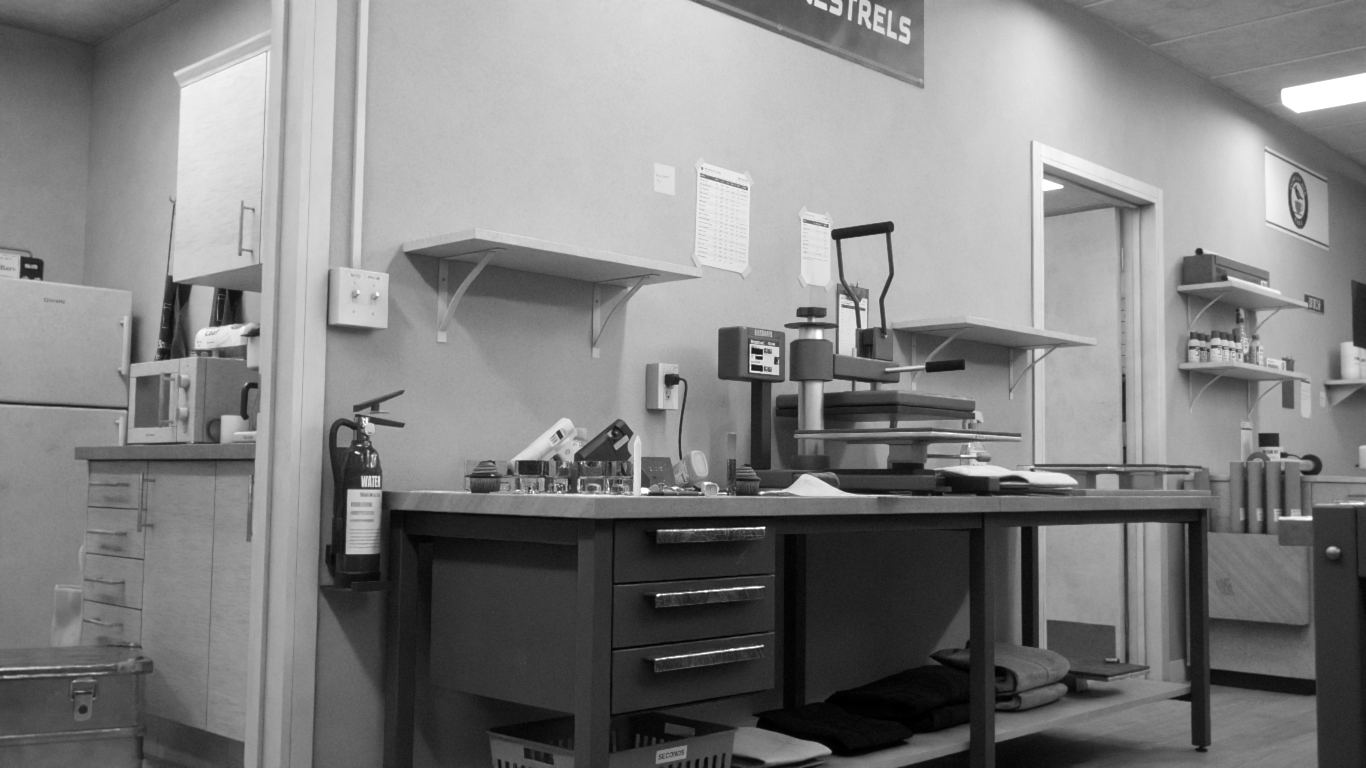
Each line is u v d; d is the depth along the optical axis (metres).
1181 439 5.719
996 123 4.711
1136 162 5.515
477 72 3.047
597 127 3.311
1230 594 5.405
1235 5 5.134
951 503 3.092
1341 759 0.918
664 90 3.491
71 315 5.029
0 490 4.821
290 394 2.667
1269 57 5.750
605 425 3.288
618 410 3.322
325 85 2.745
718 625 2.543
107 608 3.966
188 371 3.946
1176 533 5.643
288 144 2.735
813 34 3.960
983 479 3.274
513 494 2.463
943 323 4.059
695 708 3.477
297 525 2.656
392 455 2.838
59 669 3.287
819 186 3.954
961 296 4.496
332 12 2.764
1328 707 0.926
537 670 2.480
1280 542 1.399
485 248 2.815
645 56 3.445
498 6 3.099
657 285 3.441
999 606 4.588
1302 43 5.563
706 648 2.516
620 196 3.359
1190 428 5.790
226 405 3.975
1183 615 5.658
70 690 3.292
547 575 2.477
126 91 5.524
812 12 3.962
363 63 2.811
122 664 3.351
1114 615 5.564
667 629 2.443
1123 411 8.520
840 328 3.991
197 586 3.575
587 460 2.754
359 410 2.693
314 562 2.680
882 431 3.110
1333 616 0.928
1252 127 6.460
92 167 5.725
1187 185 5.876
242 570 3.408
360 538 2.650
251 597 2.726
